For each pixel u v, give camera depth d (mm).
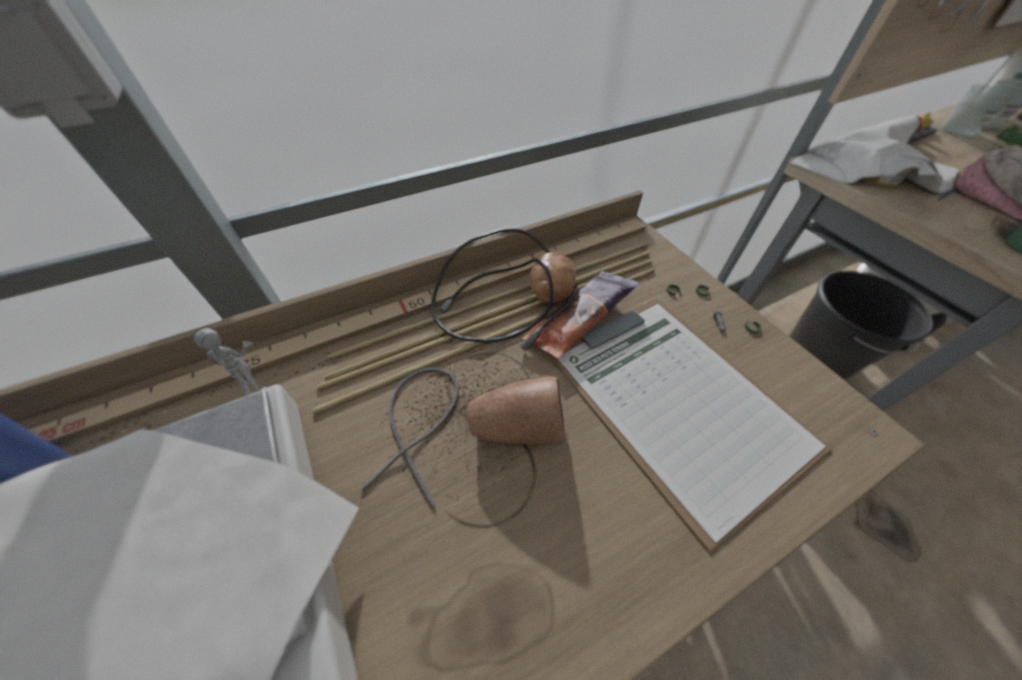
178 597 321
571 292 614
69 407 518
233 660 297
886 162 812
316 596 340
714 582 406
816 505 456
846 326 1100
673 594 398
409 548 421
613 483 468
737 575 410
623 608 390
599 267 713
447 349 589
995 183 794
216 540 348
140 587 325
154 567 334
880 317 1251
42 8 322
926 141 992
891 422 525
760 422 517
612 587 401
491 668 360
